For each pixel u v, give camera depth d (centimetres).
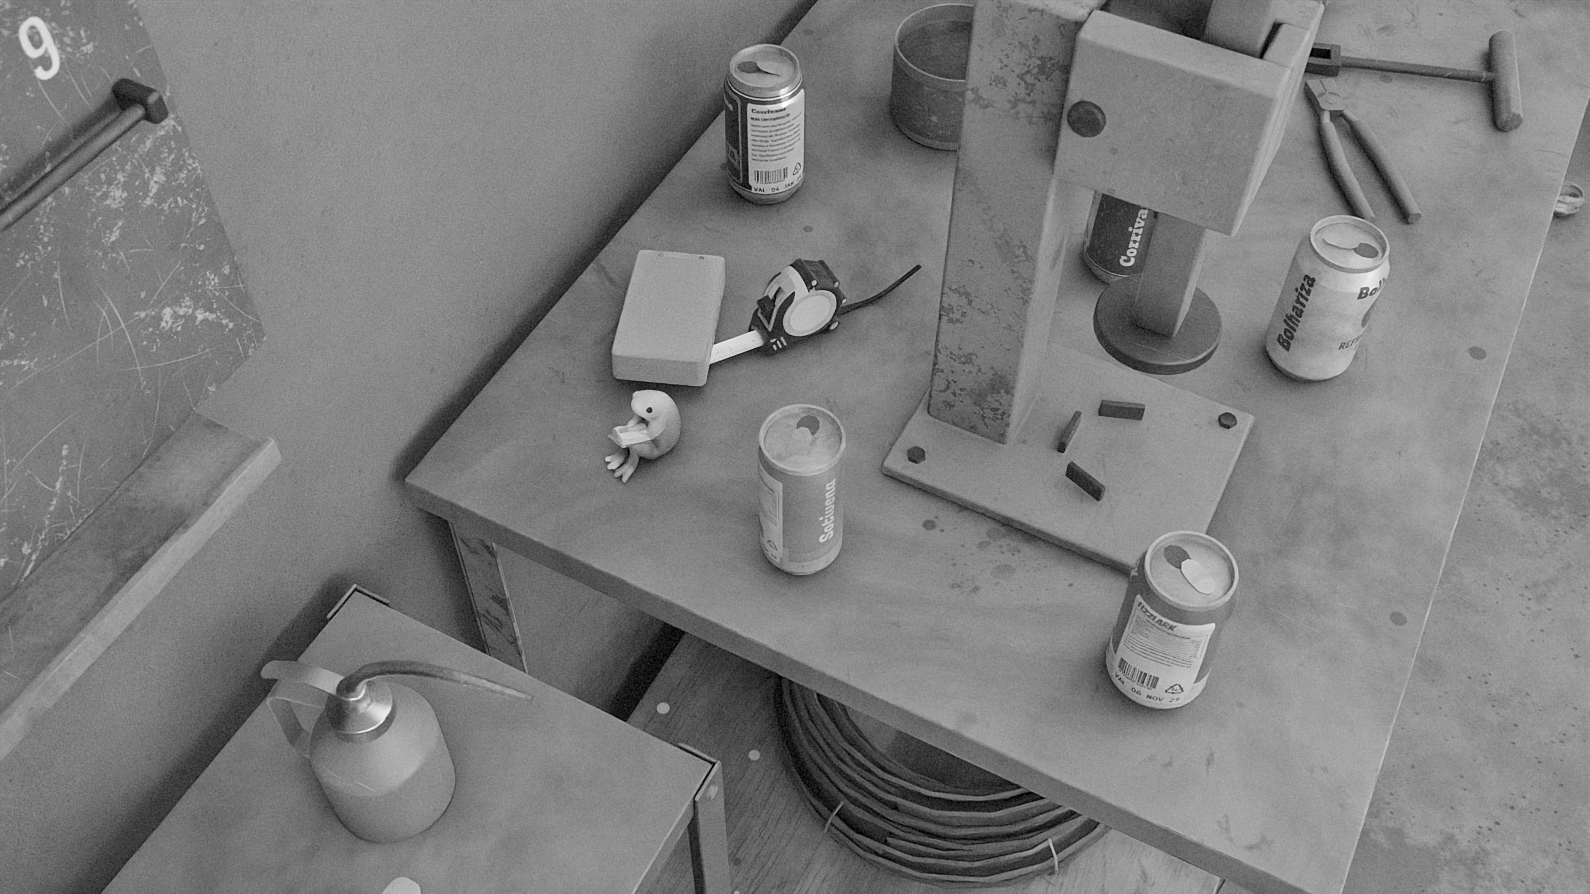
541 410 113.9
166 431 83.3
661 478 110.0
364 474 108.6
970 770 166.0
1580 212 254.7
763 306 114.8
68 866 94.7
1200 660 93.5
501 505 108.4
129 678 93.2
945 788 151.1
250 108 84.2
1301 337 112.4
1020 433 111.3
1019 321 100.5
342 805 93.2
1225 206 84.2
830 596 103.8
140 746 96.8
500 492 109.1
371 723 89.6
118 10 69.6
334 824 97.5
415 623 106.9
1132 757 96.5
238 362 86.6
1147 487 108.4
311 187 91.5
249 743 101.0
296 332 95.4
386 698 90.6
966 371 106.6
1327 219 109.7
